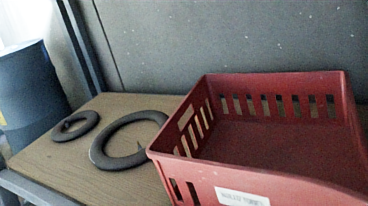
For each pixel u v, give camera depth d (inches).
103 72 55.74
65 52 61.14
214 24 37.70
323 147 23.96
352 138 23.86
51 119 52.63
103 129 37.59
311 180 14.46
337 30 29.49
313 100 33.50
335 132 25.28
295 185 14.93
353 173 21.12
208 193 19.41
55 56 64.11
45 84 52.80
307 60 32.37
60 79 66.39
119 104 46.01
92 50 53.67
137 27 46.19
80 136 39.09
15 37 72.63
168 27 42.42
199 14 38.50
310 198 15.03
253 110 33.33
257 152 25.92
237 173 16.87
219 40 38.11
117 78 53.84
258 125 29.94
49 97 53.04
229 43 37.40
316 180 14.40
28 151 38.64
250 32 35.20
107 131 36.87
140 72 49.51
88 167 31.32
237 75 30.08
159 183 25.83
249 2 33.97
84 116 43.90
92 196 26.42
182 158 19.28
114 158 30.41
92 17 51.91
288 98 27.73
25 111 49.70
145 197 24.51
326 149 23.65
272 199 16.50
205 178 18.96
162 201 23.52
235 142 28.31
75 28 52.01
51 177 31.19
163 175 21.25
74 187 28.43
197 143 28.03
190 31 40.34
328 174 21.34
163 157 20.12
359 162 21.74
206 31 38.79
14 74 48.64
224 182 18.13
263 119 29.94
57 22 58.96
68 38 53.59
